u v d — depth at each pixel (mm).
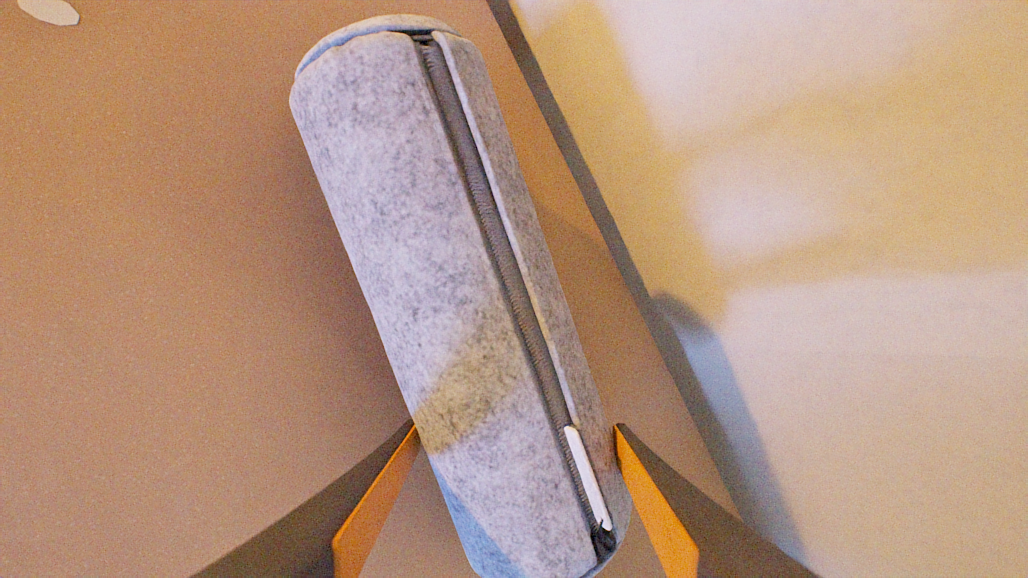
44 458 115
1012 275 146
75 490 118
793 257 194
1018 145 130
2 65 118
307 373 151
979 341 162
